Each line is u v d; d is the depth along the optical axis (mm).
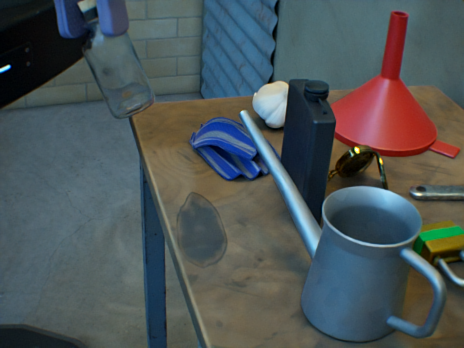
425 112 881
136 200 2006
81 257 1756
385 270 474
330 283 493
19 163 2149
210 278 567
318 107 593
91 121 2430
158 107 843
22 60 557
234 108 852
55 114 2466
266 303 543
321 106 595
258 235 623
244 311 534
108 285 1668
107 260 1754
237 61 2063
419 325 526
